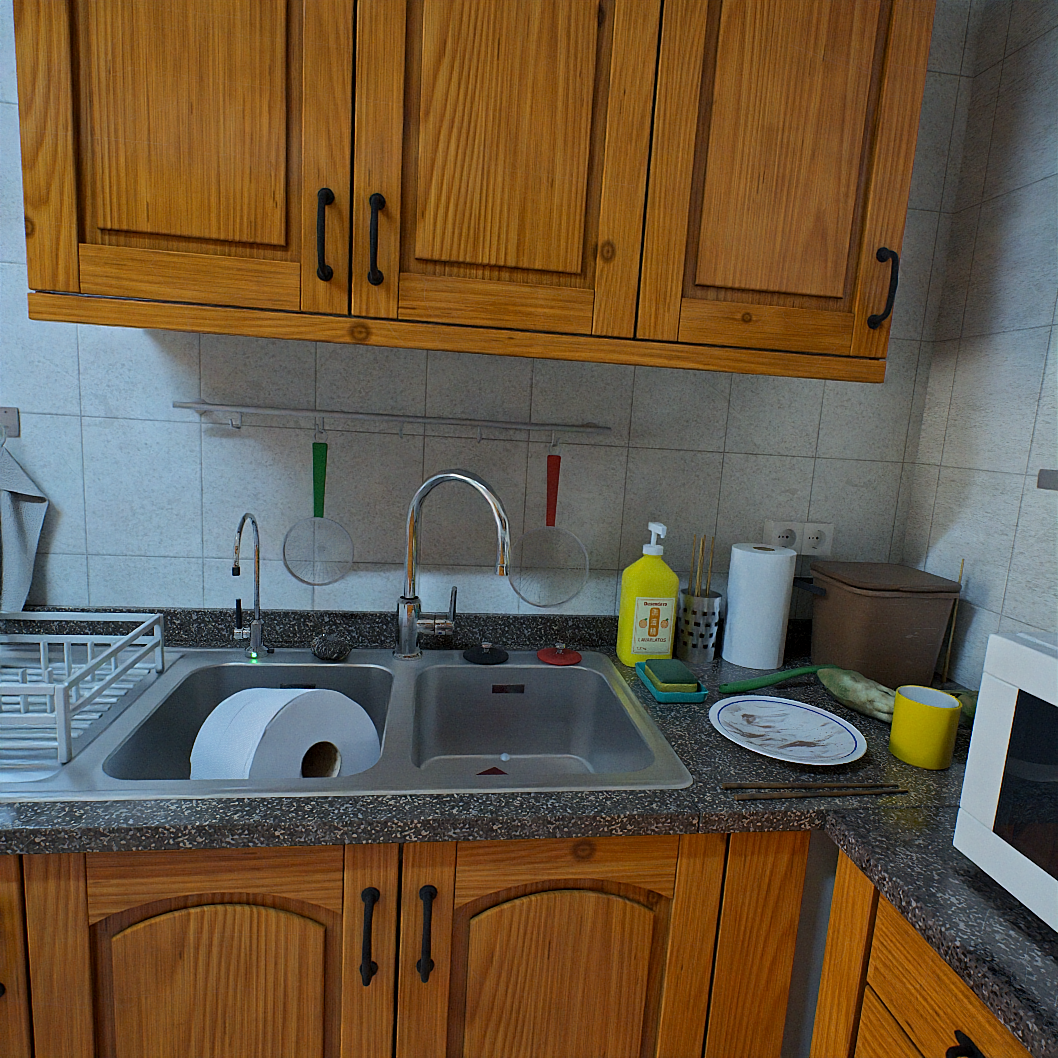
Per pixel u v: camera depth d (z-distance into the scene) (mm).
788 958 871
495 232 916
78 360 1167
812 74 939
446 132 887
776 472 1378
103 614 1074
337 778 815
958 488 1300
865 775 905
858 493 1410
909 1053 700
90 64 827
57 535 1209
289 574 1276
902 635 1202
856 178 972
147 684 1061
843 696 1098
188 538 1240
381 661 1201
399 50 861
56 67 813
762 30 921
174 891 743
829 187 969
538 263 930
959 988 632
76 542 1215
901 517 1433
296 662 1172
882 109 959
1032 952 605
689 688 1118
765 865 843
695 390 1326
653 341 988
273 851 751
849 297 1008
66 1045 754
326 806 761
